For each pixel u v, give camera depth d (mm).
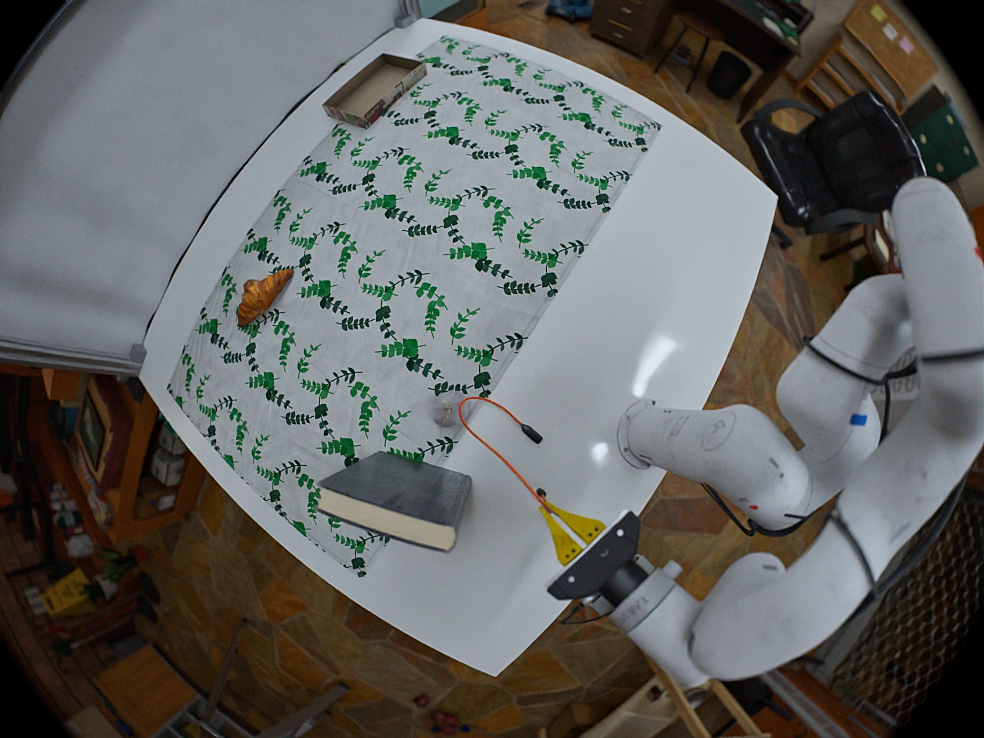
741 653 133
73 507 1185
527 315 585
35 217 171
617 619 263
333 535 564
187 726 782
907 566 71
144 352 599
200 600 1304
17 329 203
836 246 1359
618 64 1488
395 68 641
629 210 597
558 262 591
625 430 556
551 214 599
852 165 682
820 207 830
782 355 1326
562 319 584
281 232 614
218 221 627
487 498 564
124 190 366
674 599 246
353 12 522
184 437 589
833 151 747
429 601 551
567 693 1222
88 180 264
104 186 311
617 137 611
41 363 278
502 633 541
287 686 1249
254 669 1259
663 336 577
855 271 1335
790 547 1238
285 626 1289
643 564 351
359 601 553
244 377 593
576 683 1228
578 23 1530
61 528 1055
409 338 588
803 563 131
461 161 613
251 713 1215
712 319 576
